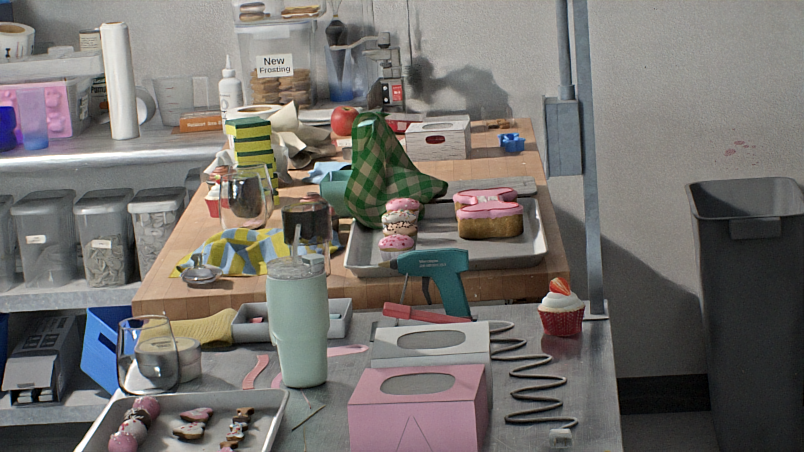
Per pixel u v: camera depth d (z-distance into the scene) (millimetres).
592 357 2859
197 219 3895
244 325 3059
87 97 5156
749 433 5048
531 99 5374
